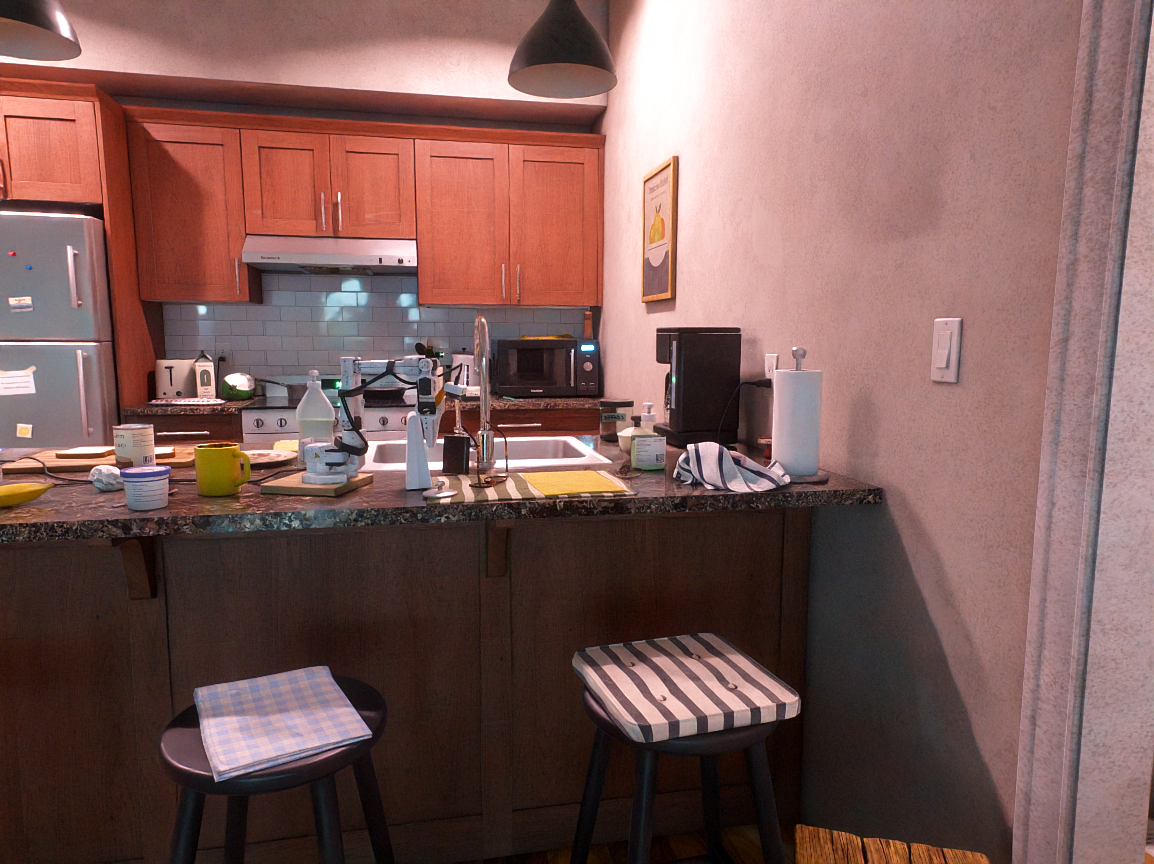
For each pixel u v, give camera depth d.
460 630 1.782
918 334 1.496
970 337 1.359
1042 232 1.203
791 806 2.005
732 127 2.332
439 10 3.586
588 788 1.407
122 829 1.692
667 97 2.910
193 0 3.390
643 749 1.178
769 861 1.251
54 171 3.175
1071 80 1.149
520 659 1.820
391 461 2.260
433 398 1.537
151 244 3.525
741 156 2.273
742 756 1.968
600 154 3.864
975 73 1.338
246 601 1.681
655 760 1.196
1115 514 1.117
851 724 1.764
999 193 1.288
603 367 3.989
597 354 3.890
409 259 3.630
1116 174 1.068
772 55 2.070
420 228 3.741
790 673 1.956
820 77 1.833
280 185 3.604
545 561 1.801
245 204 3.579
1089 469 1.115
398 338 4.095
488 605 1.779
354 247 3.631
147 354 3.627
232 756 1.092
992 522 1.318
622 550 1.835
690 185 2.690
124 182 3.408
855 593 1.732
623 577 1.844
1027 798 1.242
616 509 1.513
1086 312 1.113
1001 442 1.293
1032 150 1.220
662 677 1.281
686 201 2.732
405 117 3.972
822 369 1.847
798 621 1.942
